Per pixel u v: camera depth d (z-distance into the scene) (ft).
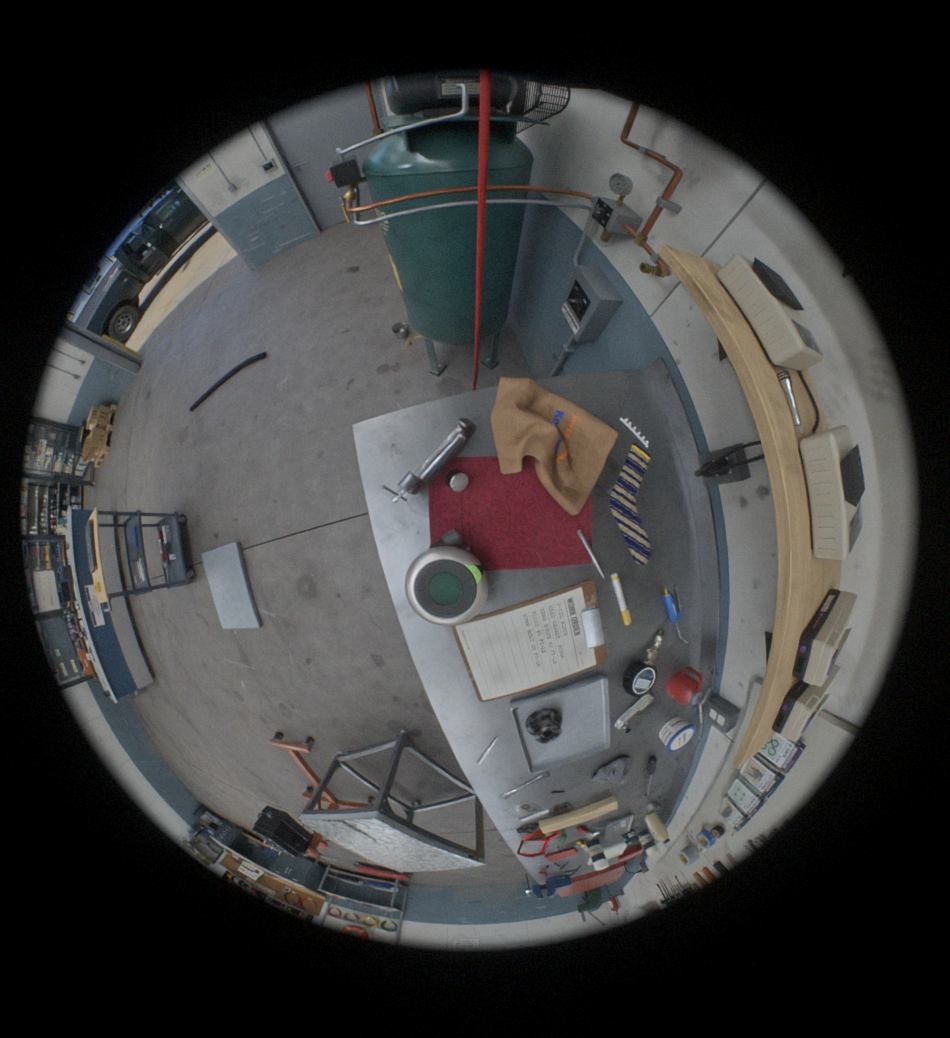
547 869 1.590
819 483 0.374
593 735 1.748
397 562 1.827
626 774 1.571
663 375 1.707
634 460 1.817
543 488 1.826
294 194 2.909
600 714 1.757
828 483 0.332
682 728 1.521
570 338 2.792
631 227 1.031
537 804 1.719
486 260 2.140
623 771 1.616
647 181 0.568
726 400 1.197
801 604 0.441
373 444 1.857
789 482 0.458
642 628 1.798
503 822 1.704
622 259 1.433
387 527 1.836
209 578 4.641
